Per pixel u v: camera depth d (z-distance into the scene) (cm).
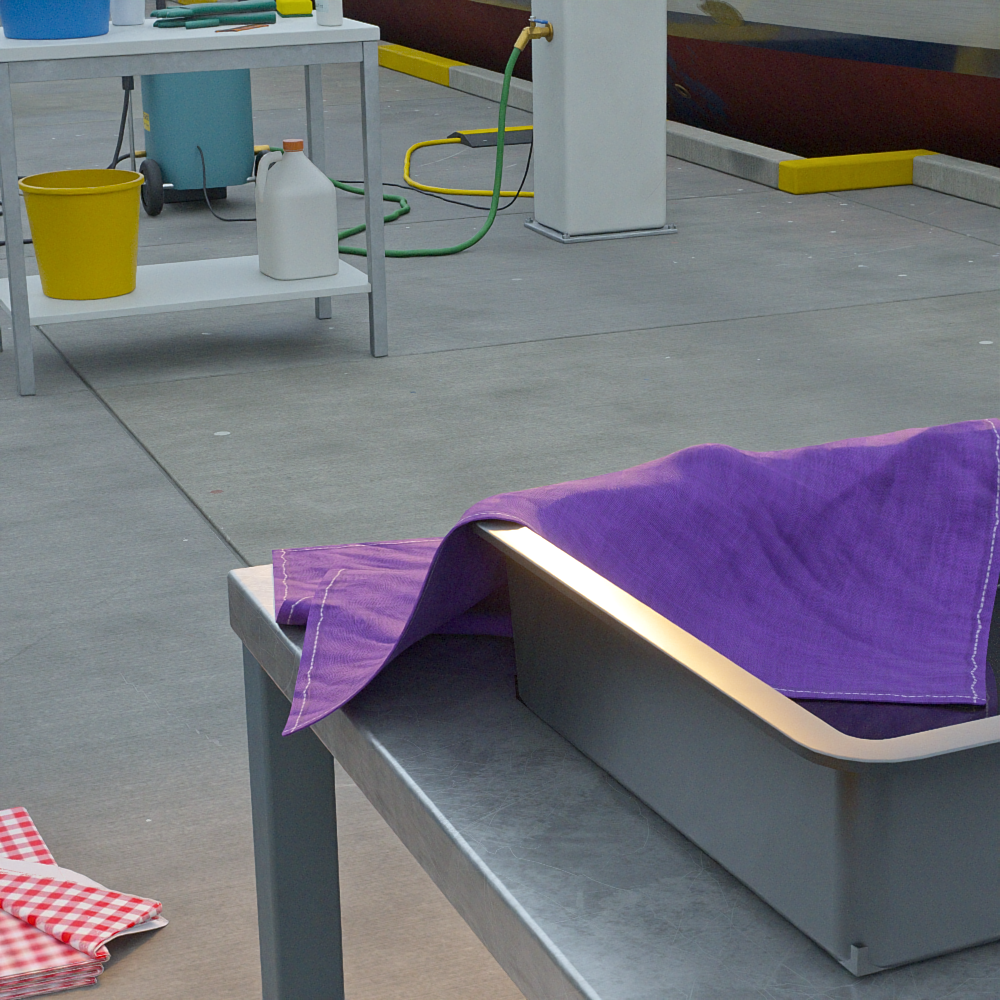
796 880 64.3
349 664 85.5
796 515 84.0
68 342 499.6
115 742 284.9
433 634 89.4
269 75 987.8
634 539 81.5
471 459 404.5
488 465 400.6
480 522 78.9
